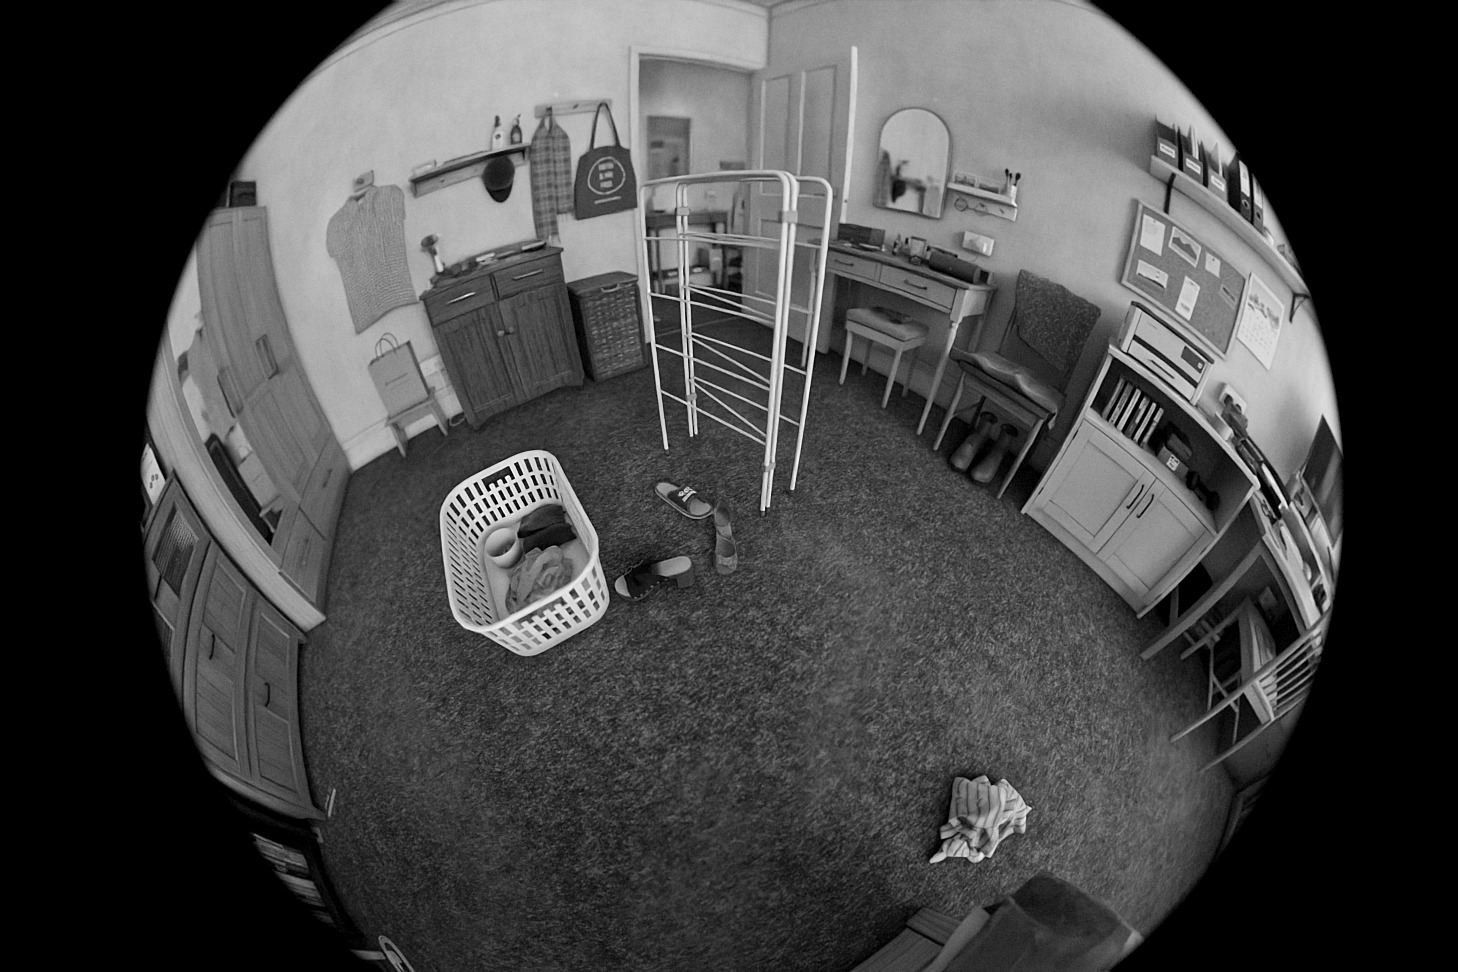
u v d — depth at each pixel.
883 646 0.917
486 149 0.976
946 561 1.119
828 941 0.356
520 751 0.663
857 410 1.772
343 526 1.106
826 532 1.209
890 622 0.969
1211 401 0.564
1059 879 0.210
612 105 1.172
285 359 0.702
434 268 1.222
